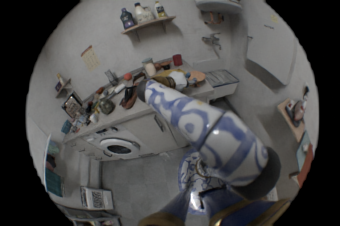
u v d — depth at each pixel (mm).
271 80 456
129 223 530
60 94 567
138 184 970
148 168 1106
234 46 747
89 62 630
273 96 491
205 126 100
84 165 829
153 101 182
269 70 361
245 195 62
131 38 628
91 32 374
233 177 77
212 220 96
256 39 316
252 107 871
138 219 601
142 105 510
